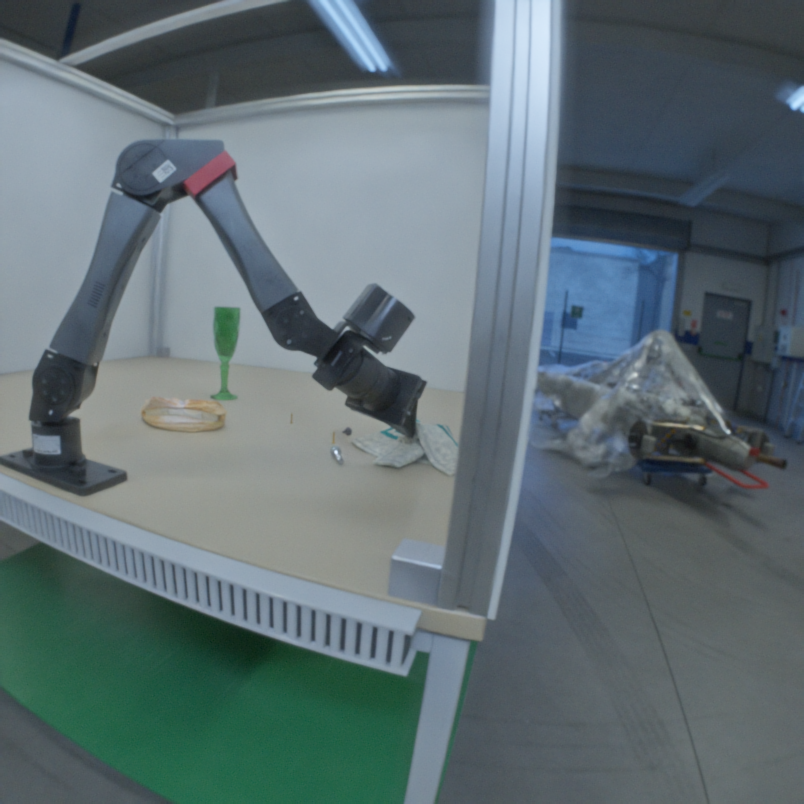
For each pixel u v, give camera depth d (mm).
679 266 7333
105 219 460
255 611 370
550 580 1876
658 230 7065
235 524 462
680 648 1404
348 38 3074
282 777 692
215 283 1641
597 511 2664
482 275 304
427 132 1347
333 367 581
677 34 2681
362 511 528
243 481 580
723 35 2526
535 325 300
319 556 420
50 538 441
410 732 827
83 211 1312
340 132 1421
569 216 7461
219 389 1167
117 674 859
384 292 573
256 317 1615
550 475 3292
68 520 423
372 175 1419
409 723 851
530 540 2247
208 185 484
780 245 6381
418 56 3866
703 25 2507
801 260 5707
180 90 4633
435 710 384
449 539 341
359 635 347
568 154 5948
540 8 257
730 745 953
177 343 1732
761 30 2300
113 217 461
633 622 1573
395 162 1391
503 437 318
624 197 7439
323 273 1520
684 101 3745
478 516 342
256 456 681
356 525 491
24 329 1190
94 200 1343
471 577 351
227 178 489
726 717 1059
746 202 5808
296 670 975
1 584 1050
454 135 1326
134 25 3156
